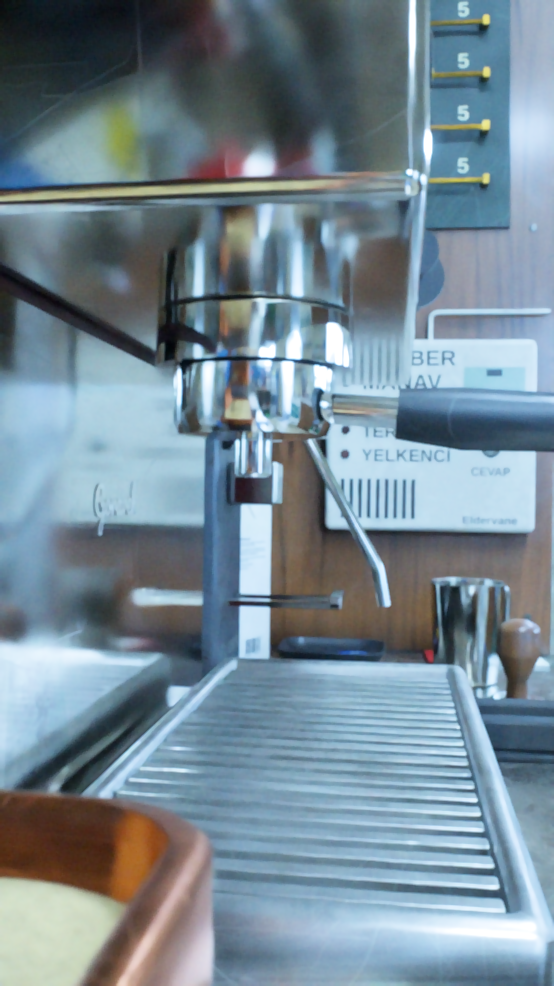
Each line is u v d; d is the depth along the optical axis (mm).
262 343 348
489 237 1141
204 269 305
